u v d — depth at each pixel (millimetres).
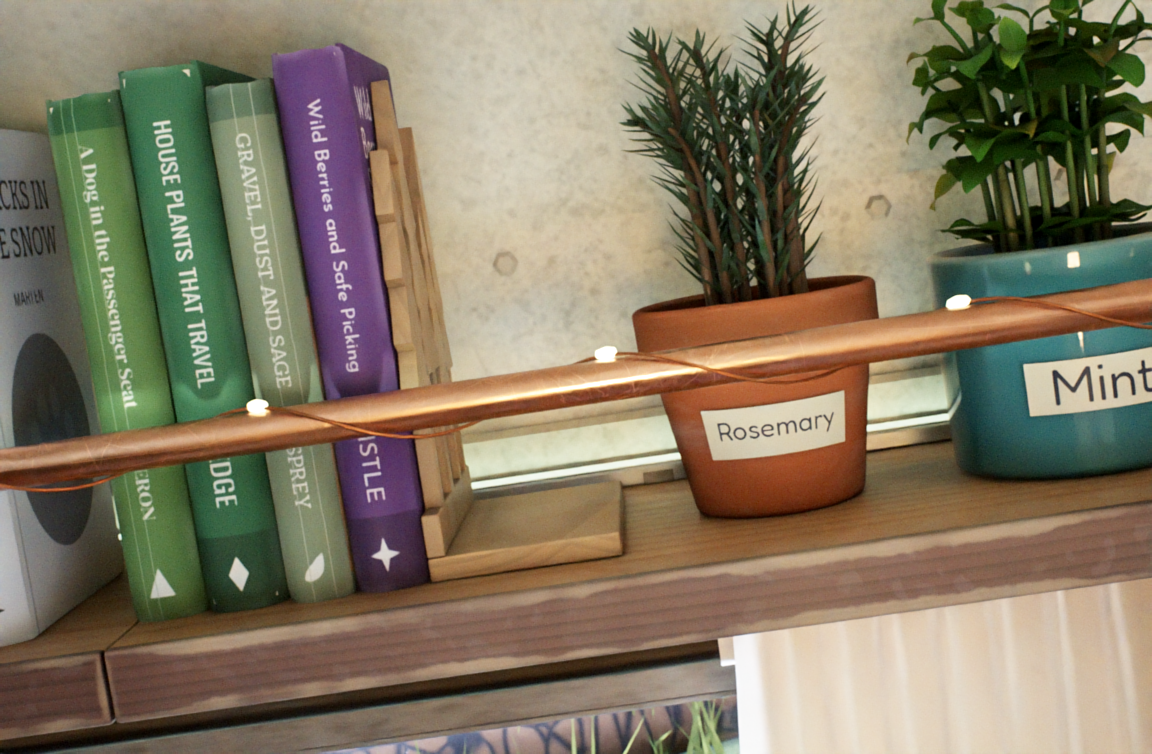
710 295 575
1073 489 537
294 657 513
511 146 667
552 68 651
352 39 636
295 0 619
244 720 664
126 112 534
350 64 540
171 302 536
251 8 620
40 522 570
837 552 505
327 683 513
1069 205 582
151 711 516
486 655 511
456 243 680
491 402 508
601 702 724
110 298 537
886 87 660
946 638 634
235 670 514
